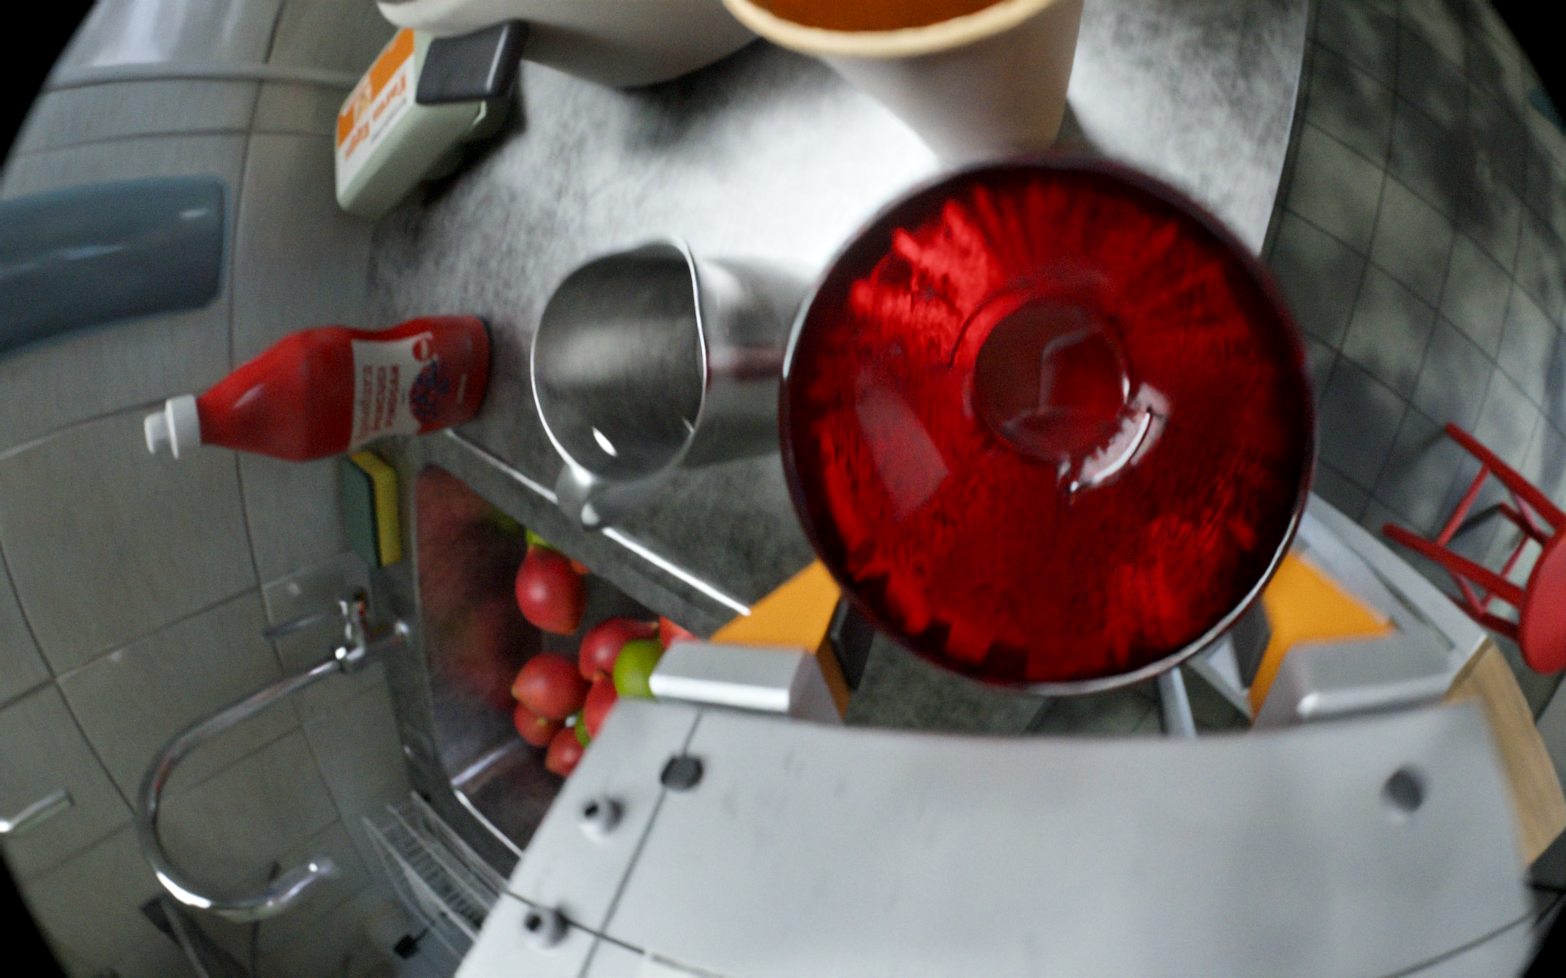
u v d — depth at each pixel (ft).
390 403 0.935
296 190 0.966
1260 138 0.464
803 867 0.192
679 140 0.803
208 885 1.135
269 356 0.689
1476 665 0.701
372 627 1.547
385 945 2.161
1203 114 0.490
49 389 0.498
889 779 0.214
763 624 0.348
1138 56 0.499
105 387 0.661
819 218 0.753
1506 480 1.431
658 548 1.043
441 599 1.650
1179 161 0.527
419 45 0.705
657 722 0.273
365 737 1.914
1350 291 2.195
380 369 0.878
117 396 0.703
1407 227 1.841
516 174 0.962
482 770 2.063
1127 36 0.495
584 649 1.766
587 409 0.641
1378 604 2.171
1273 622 0.228
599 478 0.572
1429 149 1.541
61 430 0.562
